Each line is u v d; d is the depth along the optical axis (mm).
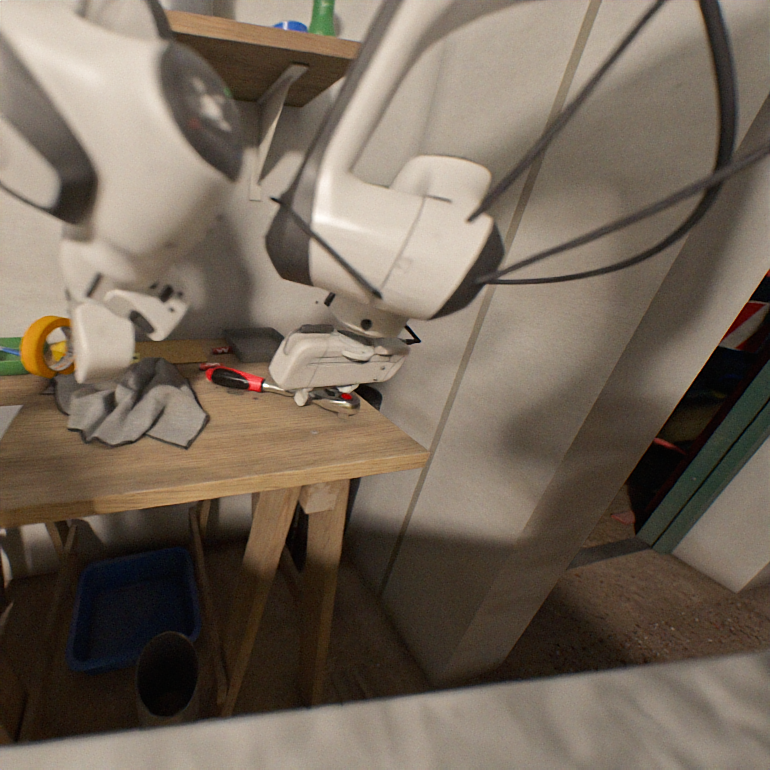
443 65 651
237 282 744
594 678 188
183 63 150
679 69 369
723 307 431
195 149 151
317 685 633
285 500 411
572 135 462
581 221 457
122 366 320
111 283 248
